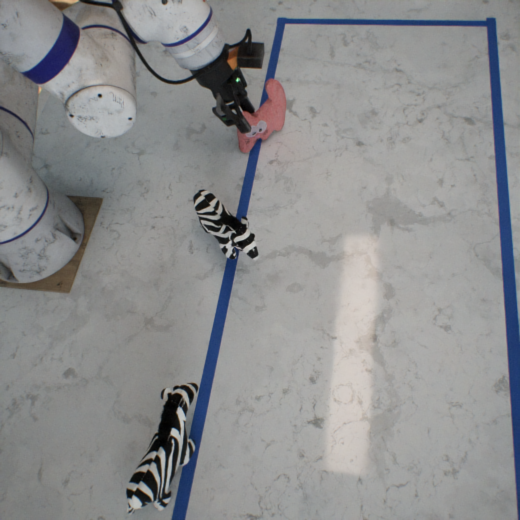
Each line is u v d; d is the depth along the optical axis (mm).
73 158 1137
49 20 662
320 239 972
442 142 1050
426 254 933
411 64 1164
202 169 1083
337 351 865
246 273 954
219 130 1131
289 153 1079
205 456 807
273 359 870
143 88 1220
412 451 779
